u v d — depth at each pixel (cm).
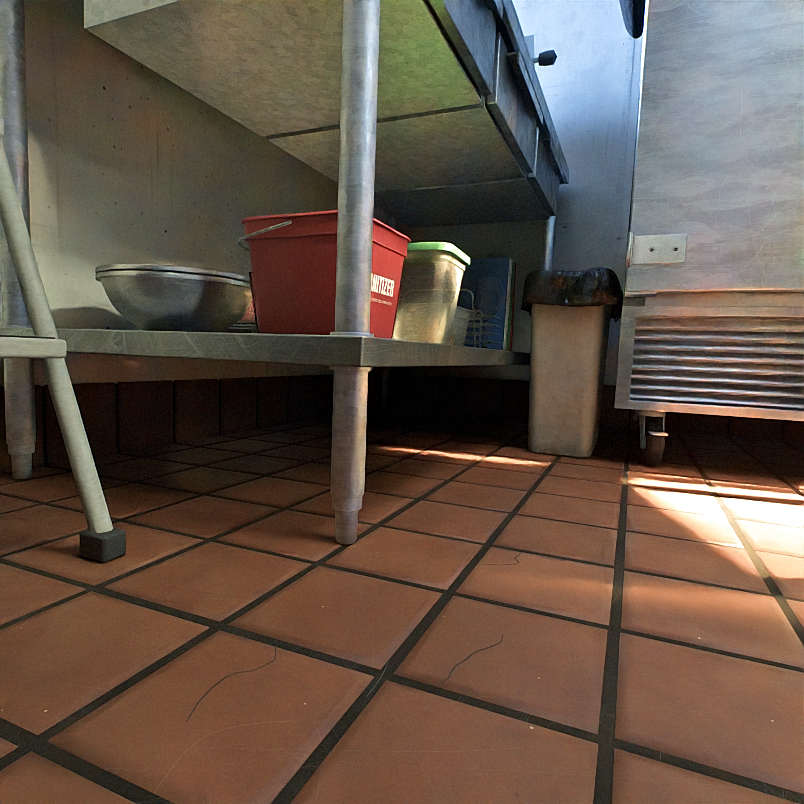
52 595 48.9
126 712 33.8
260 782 28.7
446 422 188.1
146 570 55.2
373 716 34.3
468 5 84.4
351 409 62.2
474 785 29.1
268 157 152.8
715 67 105.8
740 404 115.6
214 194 134.8
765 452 148.5
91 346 76.8
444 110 107.1
